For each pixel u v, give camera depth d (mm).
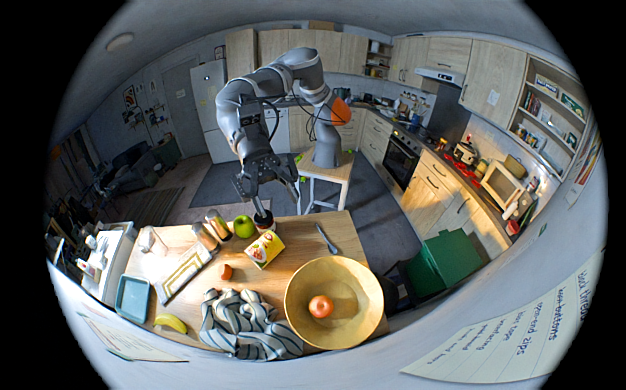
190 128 2235
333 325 335
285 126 2291
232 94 259
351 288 411
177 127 2095
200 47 1223
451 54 749
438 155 1136
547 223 140
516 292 77
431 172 1274
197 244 450
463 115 1146
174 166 2344
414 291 751
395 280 1227
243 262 446
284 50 1574
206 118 1789
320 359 217
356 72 2002
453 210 1058
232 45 1169
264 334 264
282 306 368
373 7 825
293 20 1366
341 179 1002
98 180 1092
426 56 1048
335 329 324
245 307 308
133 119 1345
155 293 287
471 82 715
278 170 293
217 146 2178
